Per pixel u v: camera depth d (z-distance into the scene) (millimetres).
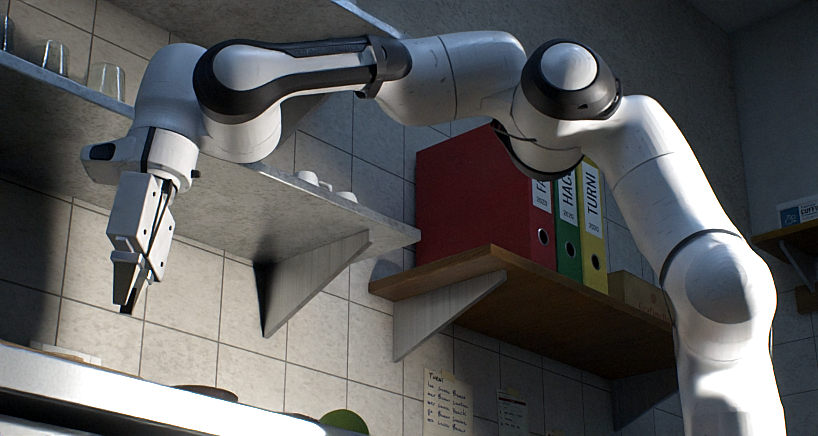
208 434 1188
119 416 1120
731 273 1334
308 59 1448
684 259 1390
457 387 2475
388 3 2655
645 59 3505
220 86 1406
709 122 3713
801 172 3676
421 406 2380
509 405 2588
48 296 1822
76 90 1609
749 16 3911
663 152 1484
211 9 2079
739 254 1350
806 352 3493
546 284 2309
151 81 1500
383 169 2488
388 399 2316
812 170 3653
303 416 1424
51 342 1805
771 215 3701
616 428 2859
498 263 2210
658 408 3040
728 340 1363
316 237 2050
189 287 2028
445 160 2502
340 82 1455
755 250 3700
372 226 2007
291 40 2170
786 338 3548
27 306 1791
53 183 1855
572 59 1471
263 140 1501
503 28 2979
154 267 1464
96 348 1861
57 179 1842
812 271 3528
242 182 1852
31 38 1924
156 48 2115
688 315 1369
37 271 1820
